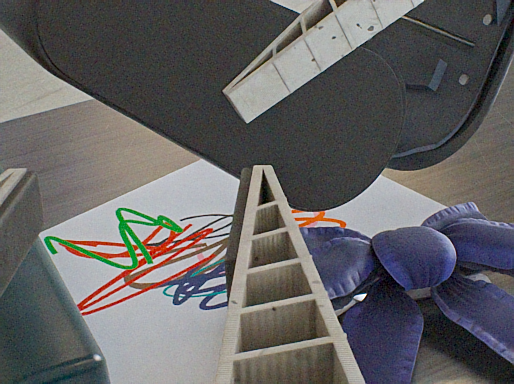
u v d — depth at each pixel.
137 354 0.309
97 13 0.206
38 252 0.335
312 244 0.328
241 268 0.117
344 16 0.230
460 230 0.320
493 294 0.312
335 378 0.101
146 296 0.336
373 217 0.372
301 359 0.100
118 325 0.323
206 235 0.368
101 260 0.357
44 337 0.290
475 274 0.324
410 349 0.291
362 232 0.363
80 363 0.281
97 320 0.326
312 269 0.116
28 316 0.300
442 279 0.306
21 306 0.305
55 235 0.375
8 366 0.281
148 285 0.342
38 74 2.775
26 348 0.286
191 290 0.337
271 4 0.229
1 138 0.455
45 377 0.276
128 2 0.209
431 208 0.375
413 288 0.310
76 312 0.306
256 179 0.146
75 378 0.281
